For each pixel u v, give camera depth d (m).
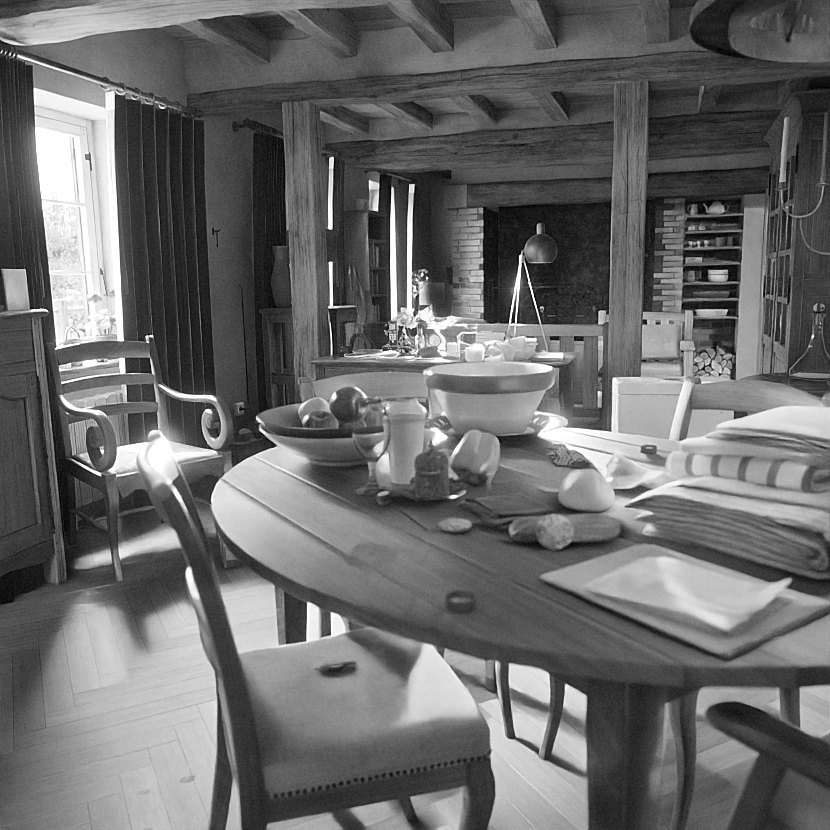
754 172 7.608
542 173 8.241
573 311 8.405
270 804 1.191
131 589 3.087
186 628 2.726
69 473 3.469
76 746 2.041
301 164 4.608
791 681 0.840
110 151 3.877
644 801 0.968
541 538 1.213
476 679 2.339
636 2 3.831
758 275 7.770
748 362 7.931
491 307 9.069
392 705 1.324
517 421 1.997
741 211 8.022
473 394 1.938
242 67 4.624
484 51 4.187
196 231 4.642
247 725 1.153
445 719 1.285
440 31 3.981
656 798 0.980
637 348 4.199
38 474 3.028
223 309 5.215
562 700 1.936
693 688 1.027
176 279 4.480
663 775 1.874
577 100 5.848
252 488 1.606
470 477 1.563
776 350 4.934
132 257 4.044
